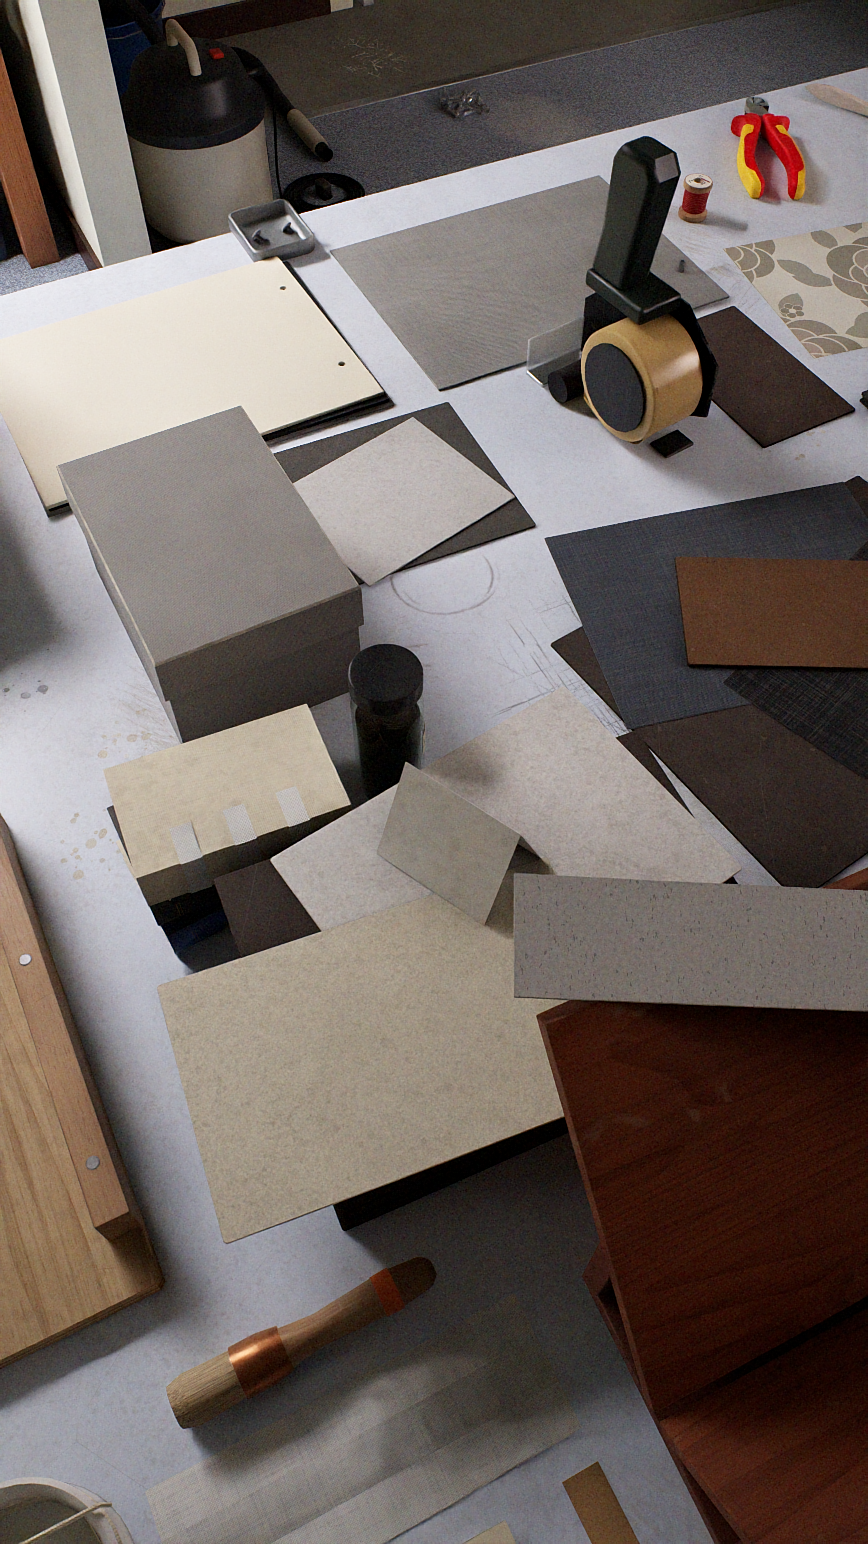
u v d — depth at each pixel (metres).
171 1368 0.545
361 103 2.826
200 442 0.763
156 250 2.476
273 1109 0.537
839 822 0.713
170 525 0.720
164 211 2.373
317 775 0.642
